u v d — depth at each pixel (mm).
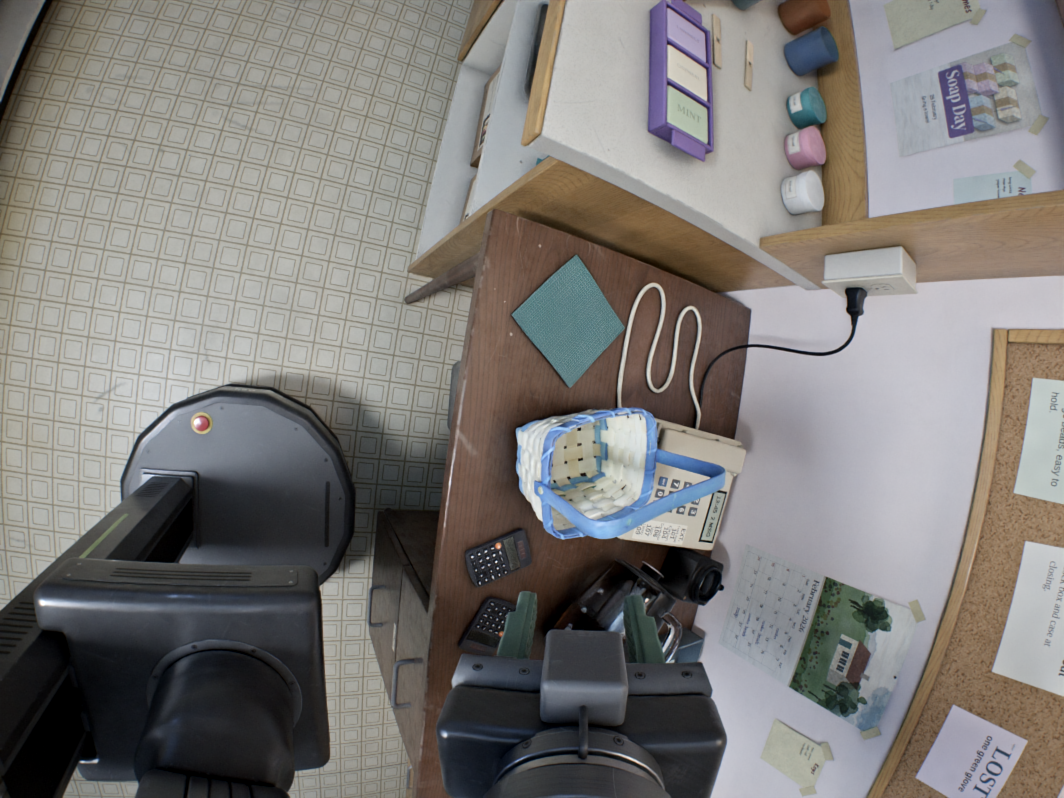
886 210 609
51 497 786
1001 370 431
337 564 960
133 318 881
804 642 635
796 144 614
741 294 887
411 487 1286
